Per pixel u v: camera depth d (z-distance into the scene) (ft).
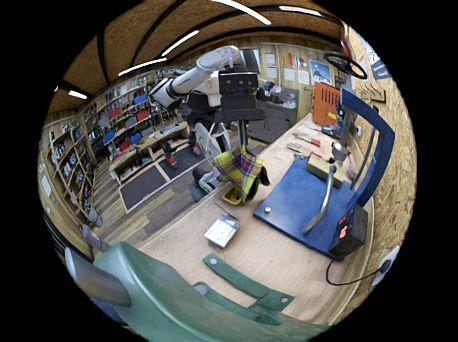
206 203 1.357
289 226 1.012
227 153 1.145
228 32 3.776
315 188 1.317
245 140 1.013
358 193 0.728
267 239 1.001
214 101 2.352
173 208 4.715
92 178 5.656
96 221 2.896
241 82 0.600
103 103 5.938
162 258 0.835
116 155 5.336
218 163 1.186
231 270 0.743
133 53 2.670
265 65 5.867
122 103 8.316
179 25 1.739
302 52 3.334
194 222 1.179
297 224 1.011
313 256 0.737
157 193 5.312
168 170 6.273
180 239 1.025
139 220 4.112
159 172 6.097
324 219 0.971
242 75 0.580
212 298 0.356
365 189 0.586
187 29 2.517
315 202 1.164
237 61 0.747
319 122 3.226
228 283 0.688
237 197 1.352
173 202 4.944
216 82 2.035
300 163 1.700
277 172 1.670
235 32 3.594
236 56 0.688
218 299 0.352
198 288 0.394
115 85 6.010
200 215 1.243
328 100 2.477
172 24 1.385
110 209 4.249
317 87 2.500
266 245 0.955
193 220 1.197
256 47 5.039
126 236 3.353
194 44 5.678
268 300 0.451
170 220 4.280
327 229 0.868
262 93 2.073
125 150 5.854
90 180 4.905
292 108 5.596
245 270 0.784
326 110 2.761
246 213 1.242
